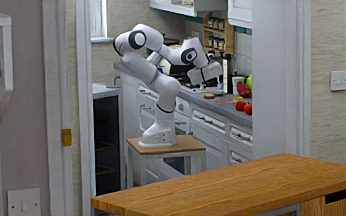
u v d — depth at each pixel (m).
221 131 5.896
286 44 4.544
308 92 4.493
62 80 2.556
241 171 4.006
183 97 6.418
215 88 6.495
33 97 2.553
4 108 2.296
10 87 2.195
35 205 2.591
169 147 5.669
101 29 7.909
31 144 2.571
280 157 4.242
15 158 2.563
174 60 5.849
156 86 5.691
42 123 2.572
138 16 7.857
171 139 5.717
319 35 4.485
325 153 4.592
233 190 3.713
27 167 2.577
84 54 4.117
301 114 4.501
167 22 7.946
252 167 4.071
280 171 3.994
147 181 7.534
